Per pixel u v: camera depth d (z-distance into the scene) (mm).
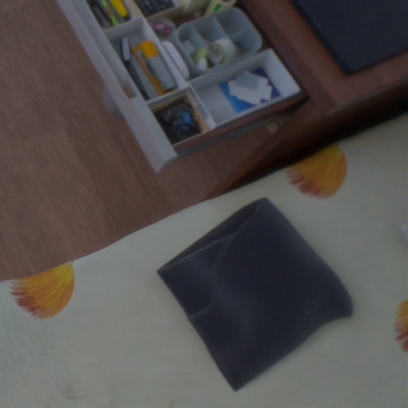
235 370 938
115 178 1667
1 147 1708
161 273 981
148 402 940
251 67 1060
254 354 933
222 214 1060
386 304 991
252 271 981
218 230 1038
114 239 1601
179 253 1024
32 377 955
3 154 1700
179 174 1668
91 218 1624
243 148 1694
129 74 1046
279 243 969
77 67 1803
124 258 1029
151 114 968
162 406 937
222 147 1696
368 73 921
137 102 977
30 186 1662
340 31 927
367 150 1099
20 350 971
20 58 1818
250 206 1053
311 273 953
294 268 956
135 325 984
